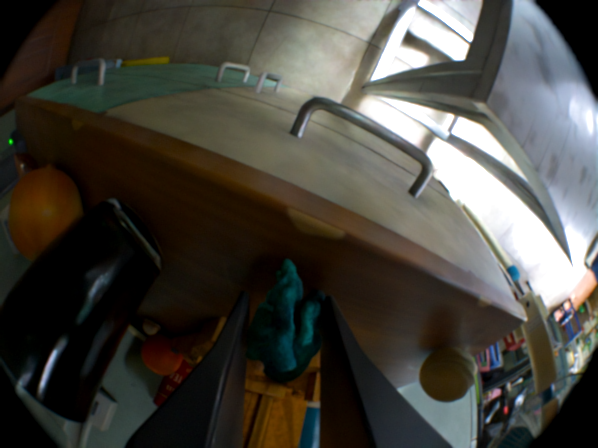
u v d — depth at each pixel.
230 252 0.089
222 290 0.110
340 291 0.090
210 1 0.469
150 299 0.156
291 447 0.099
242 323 0.062
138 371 0.260
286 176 0.096
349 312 0.099
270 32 0.562
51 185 0.060
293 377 0.056
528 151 0.067
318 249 0.078
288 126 0.169
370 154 0.209
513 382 0.563
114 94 0.118
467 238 0.152
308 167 0.114
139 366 0.270
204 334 0.130
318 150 0.145
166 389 0.198
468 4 0.247
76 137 0.069
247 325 0.073
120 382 0.219
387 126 0.703
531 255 0.801
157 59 0.587
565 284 0.784
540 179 0.072
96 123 0.067
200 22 0.537
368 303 0.092
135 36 0.547
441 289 0.079
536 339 0.177
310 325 0.063
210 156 0.078
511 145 0.087
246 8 0.498
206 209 0.078
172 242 0.095
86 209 0.104
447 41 0.419
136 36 0.548
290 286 0.074
